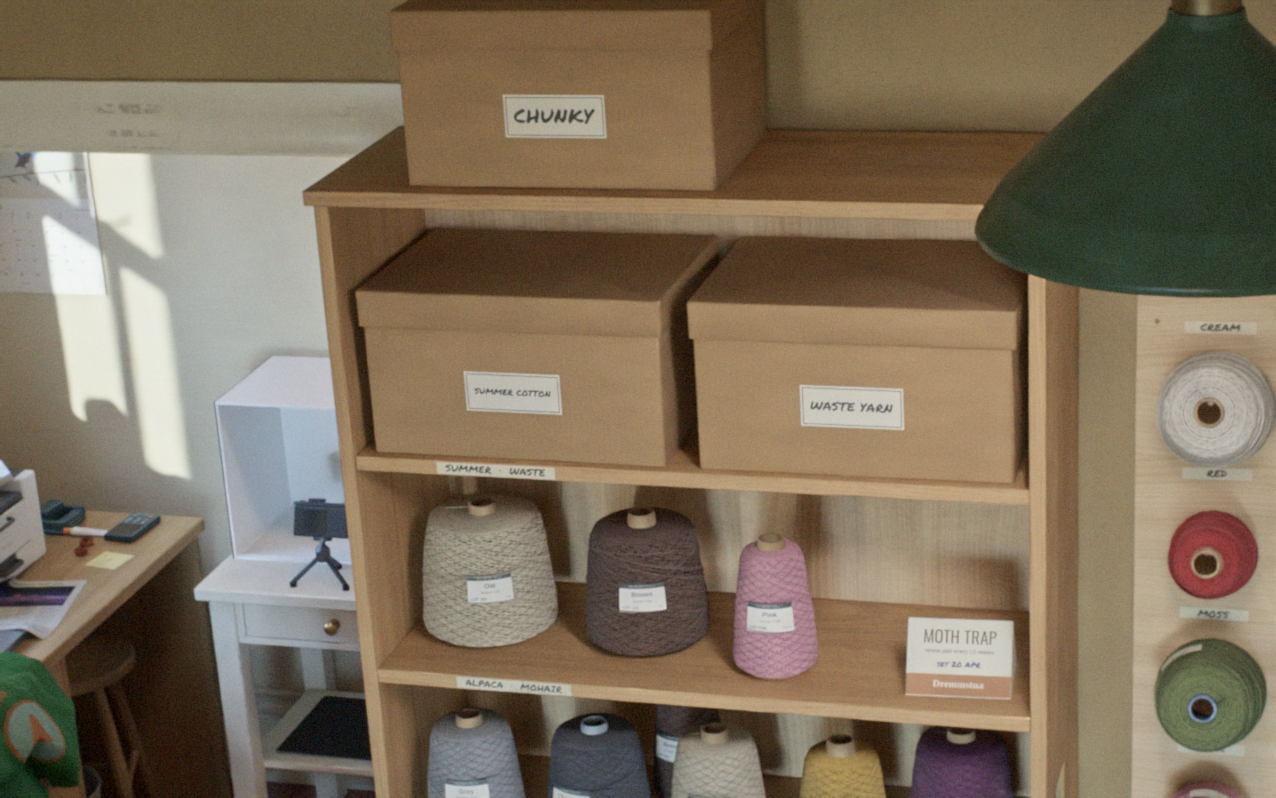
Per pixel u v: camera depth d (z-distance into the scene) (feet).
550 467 9.948
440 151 9.651
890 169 9.568
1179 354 10.084
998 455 9.469
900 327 9.380
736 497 10.861
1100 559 10.599
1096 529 10.556
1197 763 10.689
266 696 19.596
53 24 11.071
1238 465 10.179
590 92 9.408
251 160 18.043
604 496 11.036
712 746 10.447
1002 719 9.790
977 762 10.228
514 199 9.537
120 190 18.423
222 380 18.749
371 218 10.231
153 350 18.822
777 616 10.047
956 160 9.637
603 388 9.817
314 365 18.065
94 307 18.832
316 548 17.279
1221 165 5.892
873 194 9.251
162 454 19.122
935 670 9.996
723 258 10.096
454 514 10.630
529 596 10.567
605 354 9.764
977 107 10.066
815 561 10.864
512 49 9.415
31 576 17.766
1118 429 10.376
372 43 10.687
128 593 17.546
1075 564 10.454
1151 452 10.261
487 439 10.040
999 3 9.896
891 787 11.121
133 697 19.309
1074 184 6.042
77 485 19.434
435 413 10.064
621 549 10.290
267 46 10.825
